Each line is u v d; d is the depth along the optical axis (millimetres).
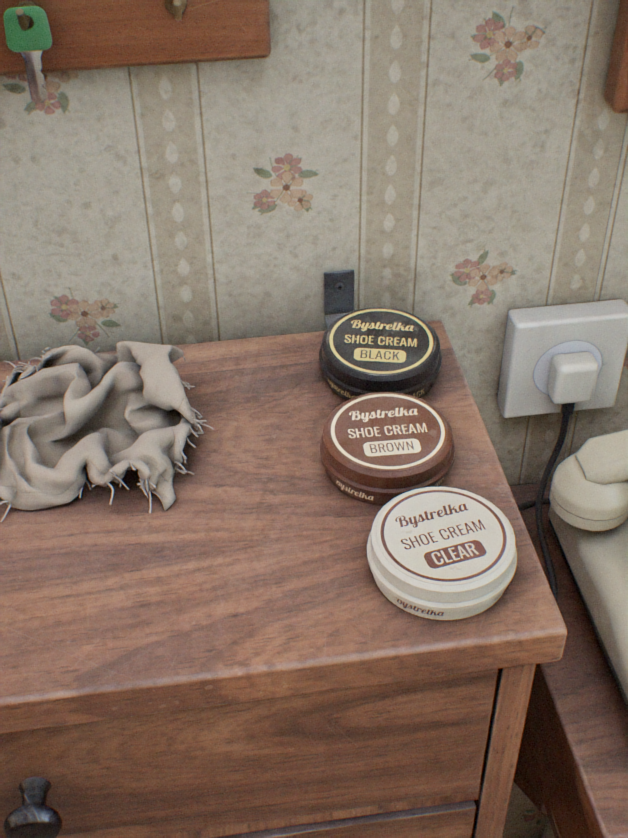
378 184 687
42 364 665
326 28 619
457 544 552
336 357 667
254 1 589
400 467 594
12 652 535
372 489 598
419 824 665
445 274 739
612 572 726
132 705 528
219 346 720
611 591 715
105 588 565
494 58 645
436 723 598
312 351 715
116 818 611
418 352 670
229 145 656
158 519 602
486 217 715
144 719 557
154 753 577
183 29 593
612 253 748
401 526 561
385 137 668
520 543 586
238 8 590
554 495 741
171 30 593
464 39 635
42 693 517
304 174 675
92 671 526
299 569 574
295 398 679
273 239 702
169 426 643
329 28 619
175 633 543
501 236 726
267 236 700
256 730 577
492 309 764
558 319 753
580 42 647
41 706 518
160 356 637
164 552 583
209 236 693
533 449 858
